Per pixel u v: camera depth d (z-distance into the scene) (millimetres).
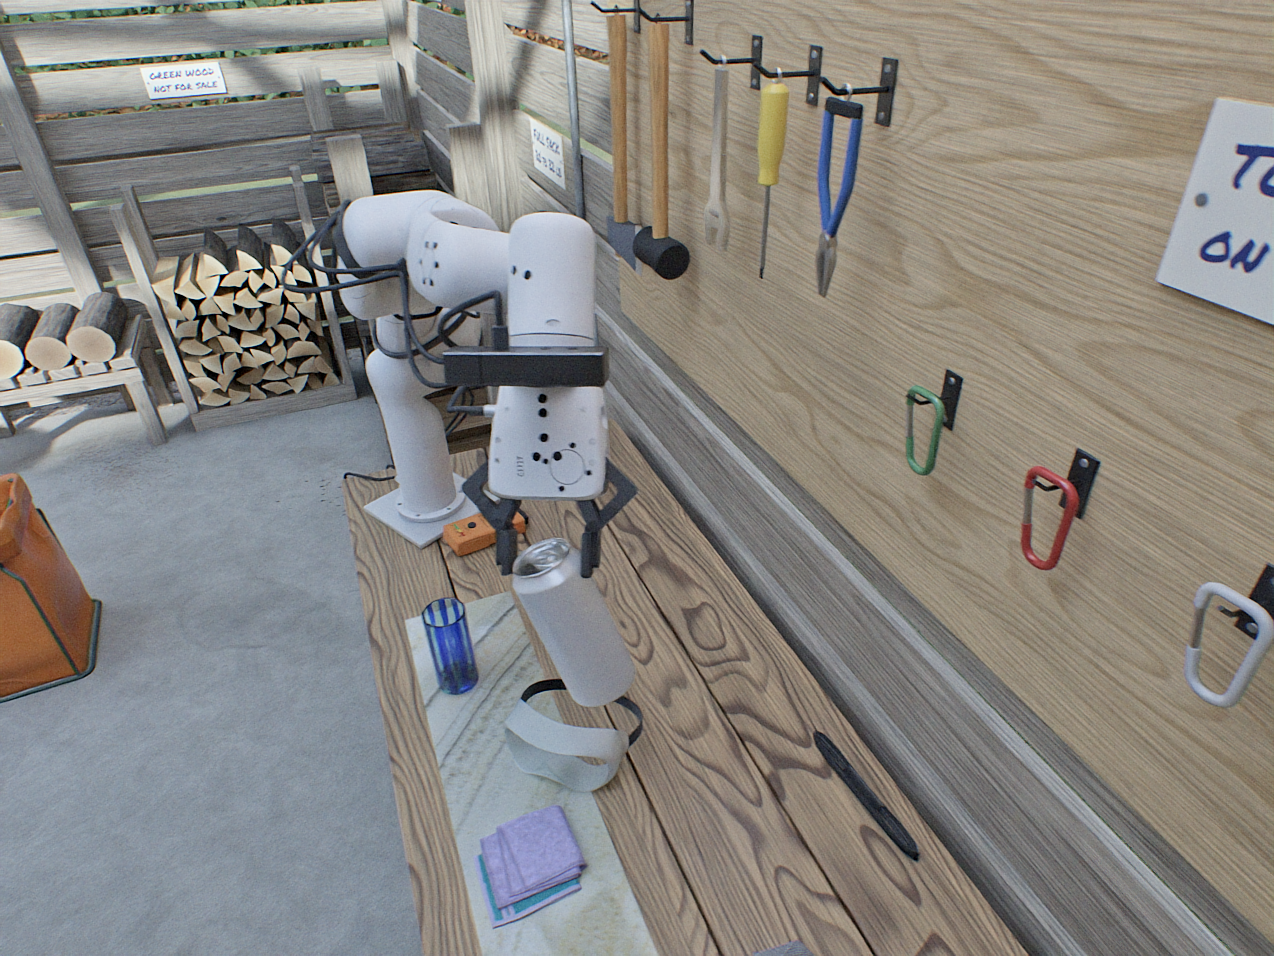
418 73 3288
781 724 1061
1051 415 643
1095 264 574
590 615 712
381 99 3488
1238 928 614
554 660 736
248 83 3283
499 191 2133
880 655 1005
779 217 951
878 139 757
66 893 1803
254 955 1678
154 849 1884
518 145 2068
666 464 1583
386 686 1140
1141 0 501
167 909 1765
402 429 1348
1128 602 616
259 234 3581
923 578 853
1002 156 628
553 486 694
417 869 914
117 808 1978
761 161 849
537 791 988
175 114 3247
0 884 1827
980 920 845
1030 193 612
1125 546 607
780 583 1226
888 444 855
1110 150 543
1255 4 444
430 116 3260
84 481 3209
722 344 1177
